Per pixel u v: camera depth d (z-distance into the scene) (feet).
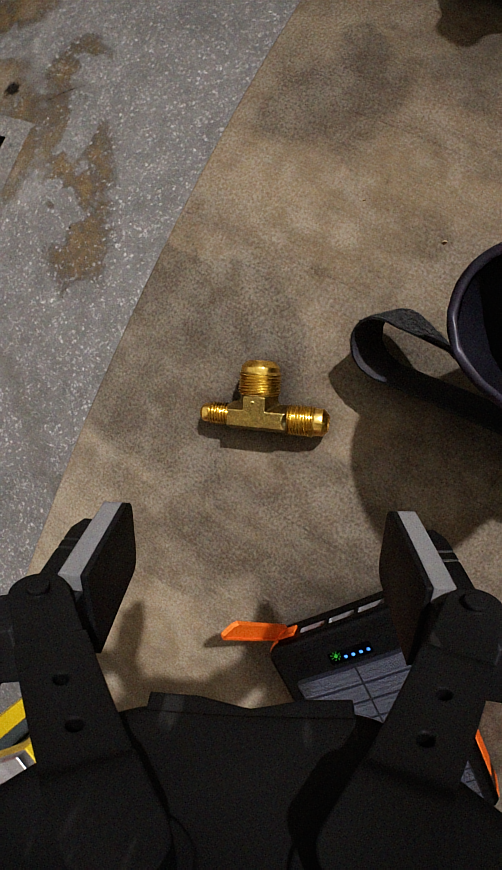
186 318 0.891
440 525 0.793
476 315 0.567
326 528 0.856
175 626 0.978
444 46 0.677
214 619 0.948
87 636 0.238
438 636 0.259
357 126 0.751
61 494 1.027
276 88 0.783
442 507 0.789
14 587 0.298
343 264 0.792
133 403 0.945
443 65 0.685
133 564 0.445
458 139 0.701
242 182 0.827
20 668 0.212
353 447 0.825
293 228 0.810
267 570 0.900
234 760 0.191
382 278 0.776
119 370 0.947
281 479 0.871
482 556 0.775
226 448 0.896
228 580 0.927
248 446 0.883
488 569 0.774
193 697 0.229
